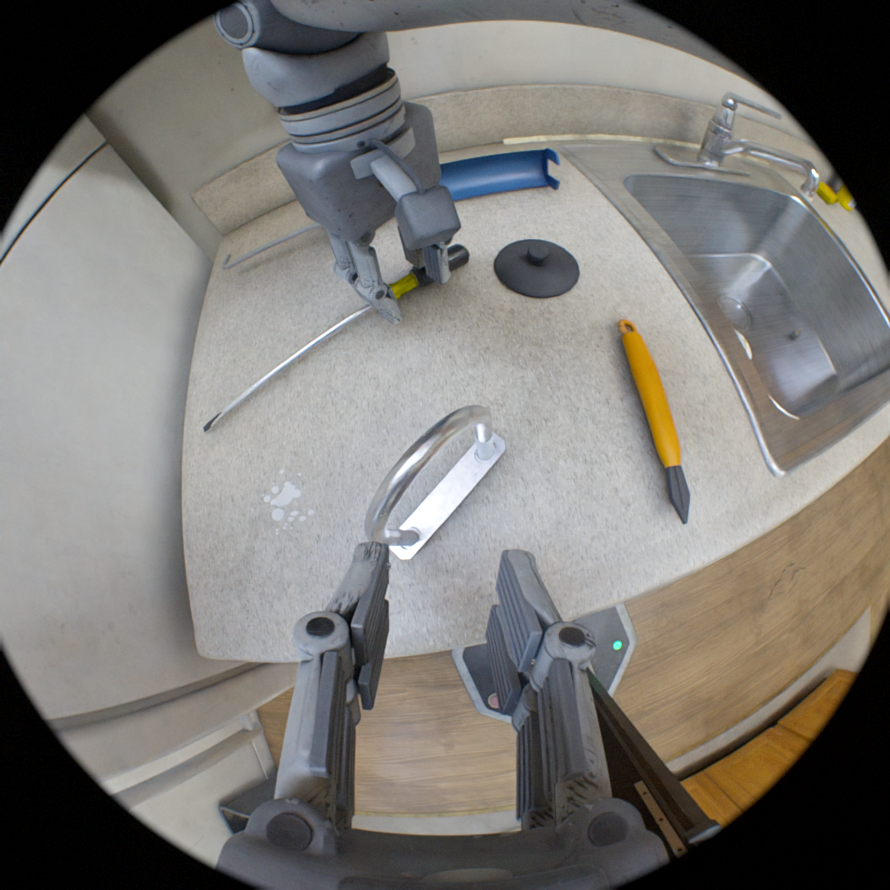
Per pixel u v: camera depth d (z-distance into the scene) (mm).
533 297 289
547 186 342
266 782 754
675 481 206
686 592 912
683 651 845
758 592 832
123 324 259
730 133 245
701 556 199
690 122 308
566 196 332
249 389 295
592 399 253
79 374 198
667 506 218
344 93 90
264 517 269
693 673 805
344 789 54
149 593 232
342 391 292
